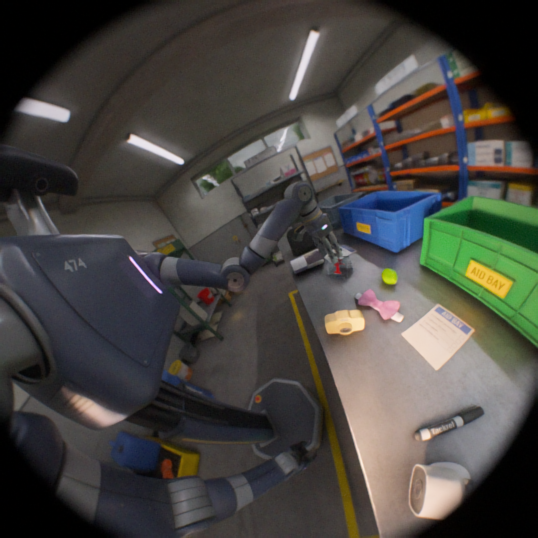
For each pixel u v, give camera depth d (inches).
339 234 29.93
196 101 33.40
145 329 6.48
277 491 13.38
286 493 12.56
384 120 35.60
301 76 33.34
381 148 44.92
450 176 27.32
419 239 14.70
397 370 7.01
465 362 3.78
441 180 32.74
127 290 6.78
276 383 30.34
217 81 27.59
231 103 43.38
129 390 3.63
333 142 73.44
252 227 109.10
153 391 4.52
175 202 95.49
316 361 38.36
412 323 8.67
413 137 26.76
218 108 43.37
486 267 3.94
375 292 13.57
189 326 71.98
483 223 5.69
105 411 2.99
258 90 39.96
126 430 24.21
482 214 5.48
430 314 7.91
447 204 28.33
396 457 2.98
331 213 30.98
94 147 19.92
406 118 29.60
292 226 30.13
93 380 2.70
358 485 9.26
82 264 4.13
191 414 10.88
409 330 8.41
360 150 72.11
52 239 2.68
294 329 53.19
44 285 2.00
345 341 11.46
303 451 10.58
